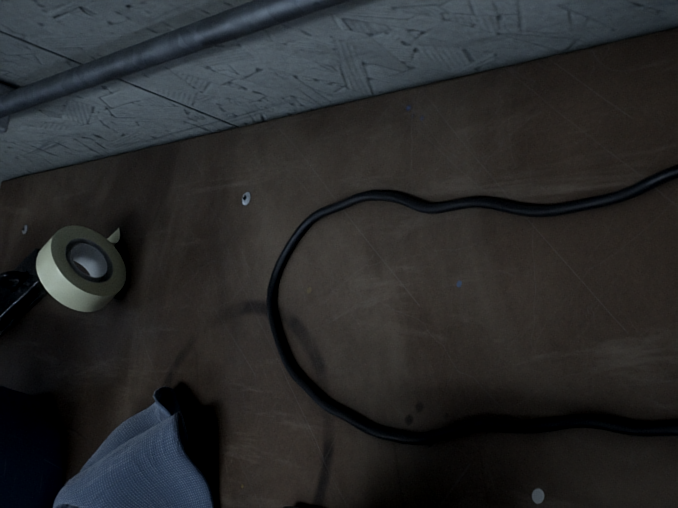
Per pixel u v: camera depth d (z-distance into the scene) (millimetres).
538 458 404
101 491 554
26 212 816
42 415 688
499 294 438
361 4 435
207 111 610
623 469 376
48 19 505
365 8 438
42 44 540
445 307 460
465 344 446
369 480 469
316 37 477
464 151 474
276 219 568
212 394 574
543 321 418
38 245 785
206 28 423
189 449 578
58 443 680
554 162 433
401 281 484
